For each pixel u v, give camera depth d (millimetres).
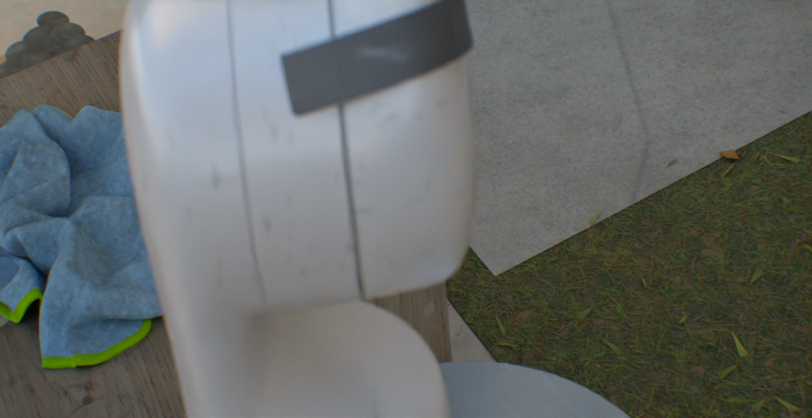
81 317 1108
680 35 1695
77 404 1083
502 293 1415
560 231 1470
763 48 1657
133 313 1124
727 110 1582
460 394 851
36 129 1270
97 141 1284
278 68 440
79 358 1102
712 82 1622
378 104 439
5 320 1161
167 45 444
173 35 445
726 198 1478
